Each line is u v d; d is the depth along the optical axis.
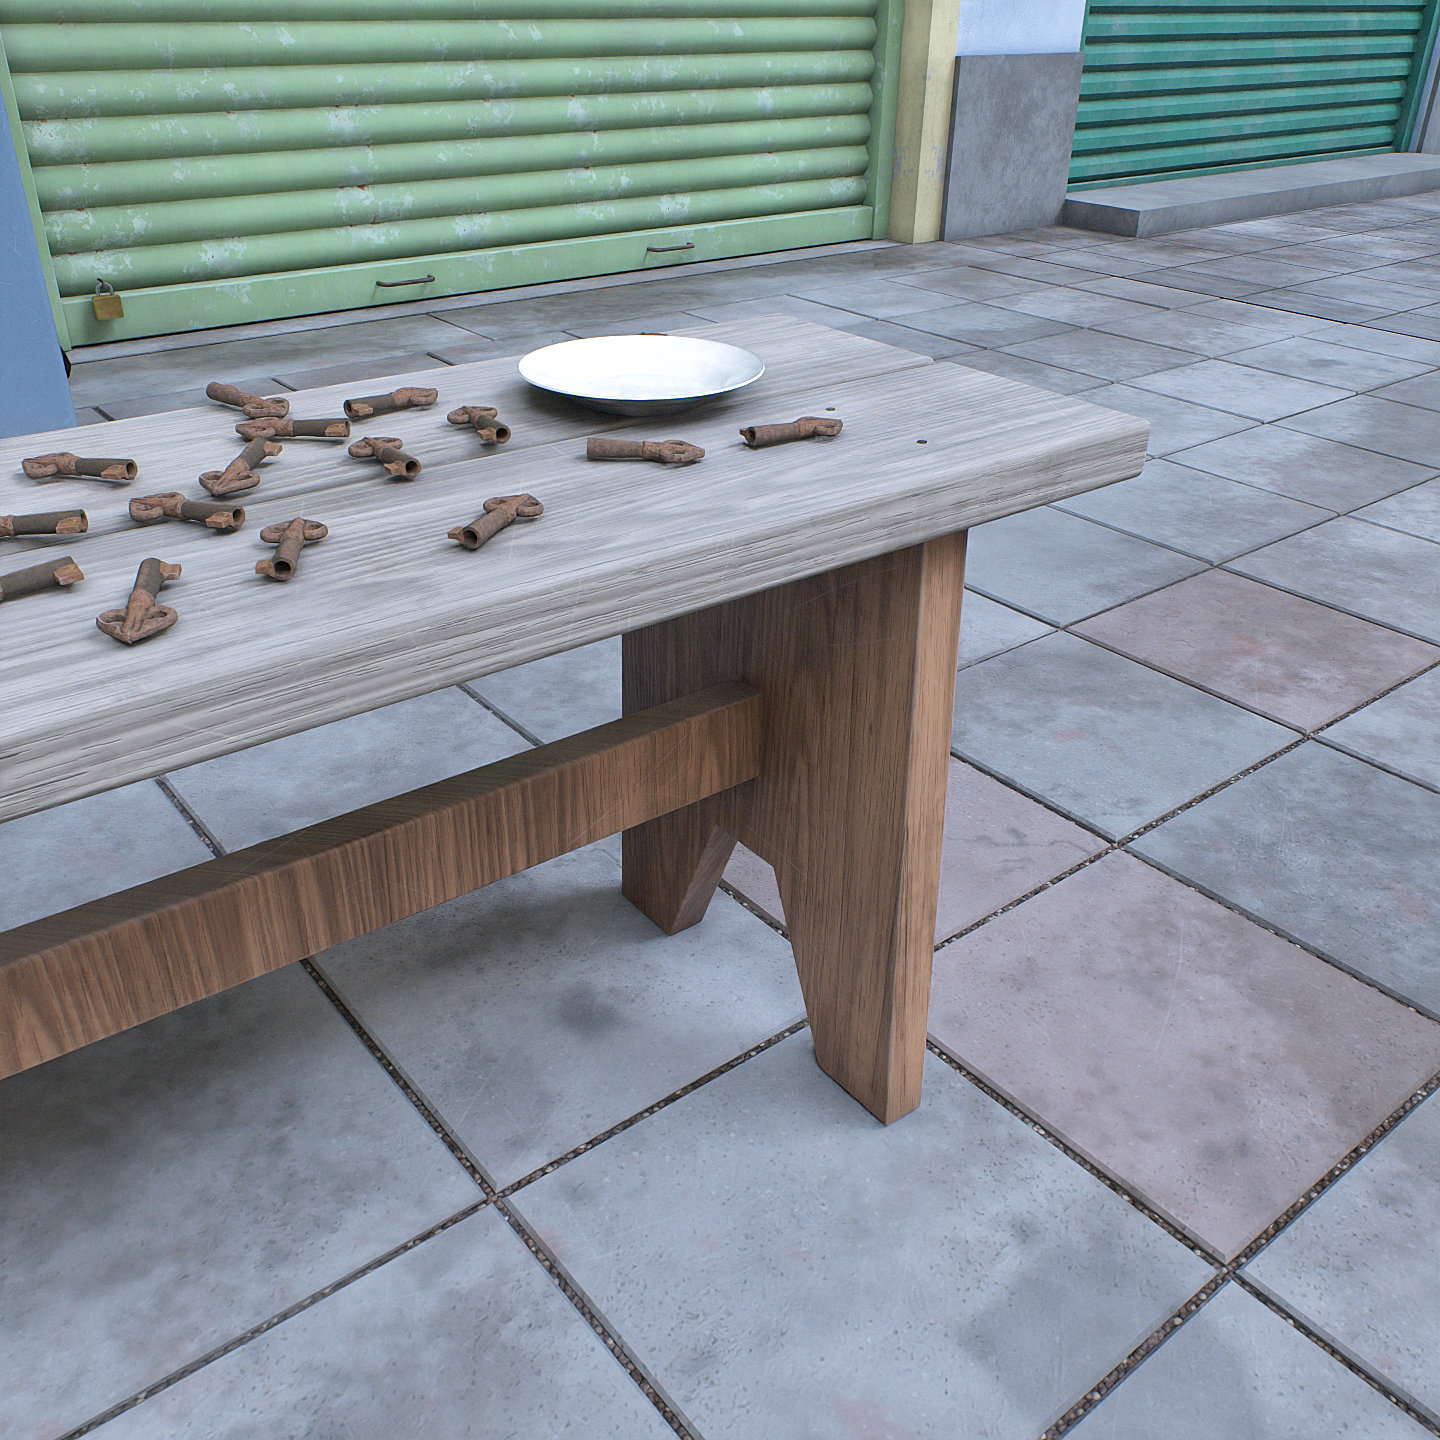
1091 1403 0.683
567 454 0.635
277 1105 0.846
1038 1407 0.676
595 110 2.974
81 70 2.341
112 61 2.357
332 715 0.466
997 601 1.552
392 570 0.510
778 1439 0.660
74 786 0.419
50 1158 0.806
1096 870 1.083
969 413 0.704
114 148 2.408
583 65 2.923
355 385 0.735
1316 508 1.828
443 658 0.485
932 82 3.384
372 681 0.471
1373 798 1.185
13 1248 0.749
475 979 0.954
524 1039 0.902
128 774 0.429
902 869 0.747
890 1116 0.835
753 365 0.718
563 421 0.683
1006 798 1.175
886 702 0.715
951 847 1.109
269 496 0.587
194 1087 0.858
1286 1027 0.923
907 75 3.411
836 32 3.301
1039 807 1.163
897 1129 0.838
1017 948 0.994
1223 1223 0.776
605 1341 0.709
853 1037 0.836
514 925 1.008
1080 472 0.677
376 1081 0.865
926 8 3.304
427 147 2.779
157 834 1.108
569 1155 0.820
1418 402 2.300
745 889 1.055
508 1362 0.692
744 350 0.740
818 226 3.471
